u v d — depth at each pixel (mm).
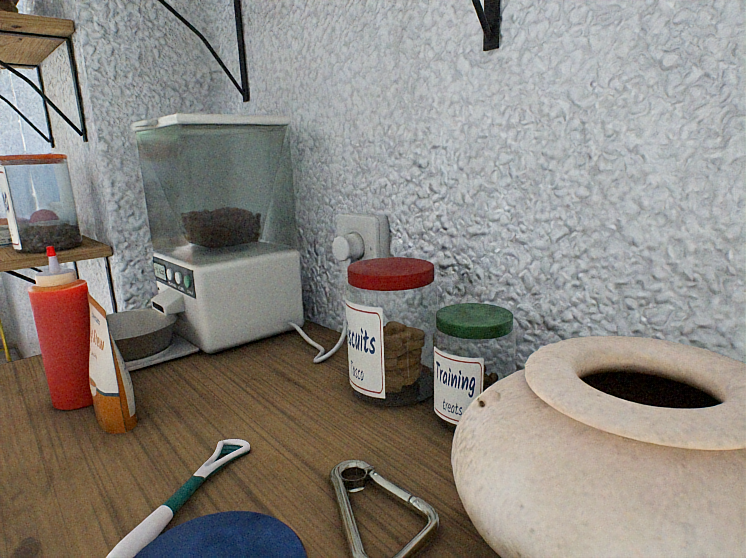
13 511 420
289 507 413
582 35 454
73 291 567
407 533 380
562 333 526
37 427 554
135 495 435
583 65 459
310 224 841
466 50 548
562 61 472
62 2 865
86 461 487
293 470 462
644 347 349
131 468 474
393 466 462
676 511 234
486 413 334
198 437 523
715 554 220
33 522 407
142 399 611
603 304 487
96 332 532
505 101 525
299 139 817
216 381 653
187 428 541
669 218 429
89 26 831
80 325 578
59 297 558
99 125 864
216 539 218
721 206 399
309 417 555
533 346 557
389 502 415
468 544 368
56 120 1081
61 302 560
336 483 424
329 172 775
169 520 394
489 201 563
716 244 406
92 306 555
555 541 246
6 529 400
